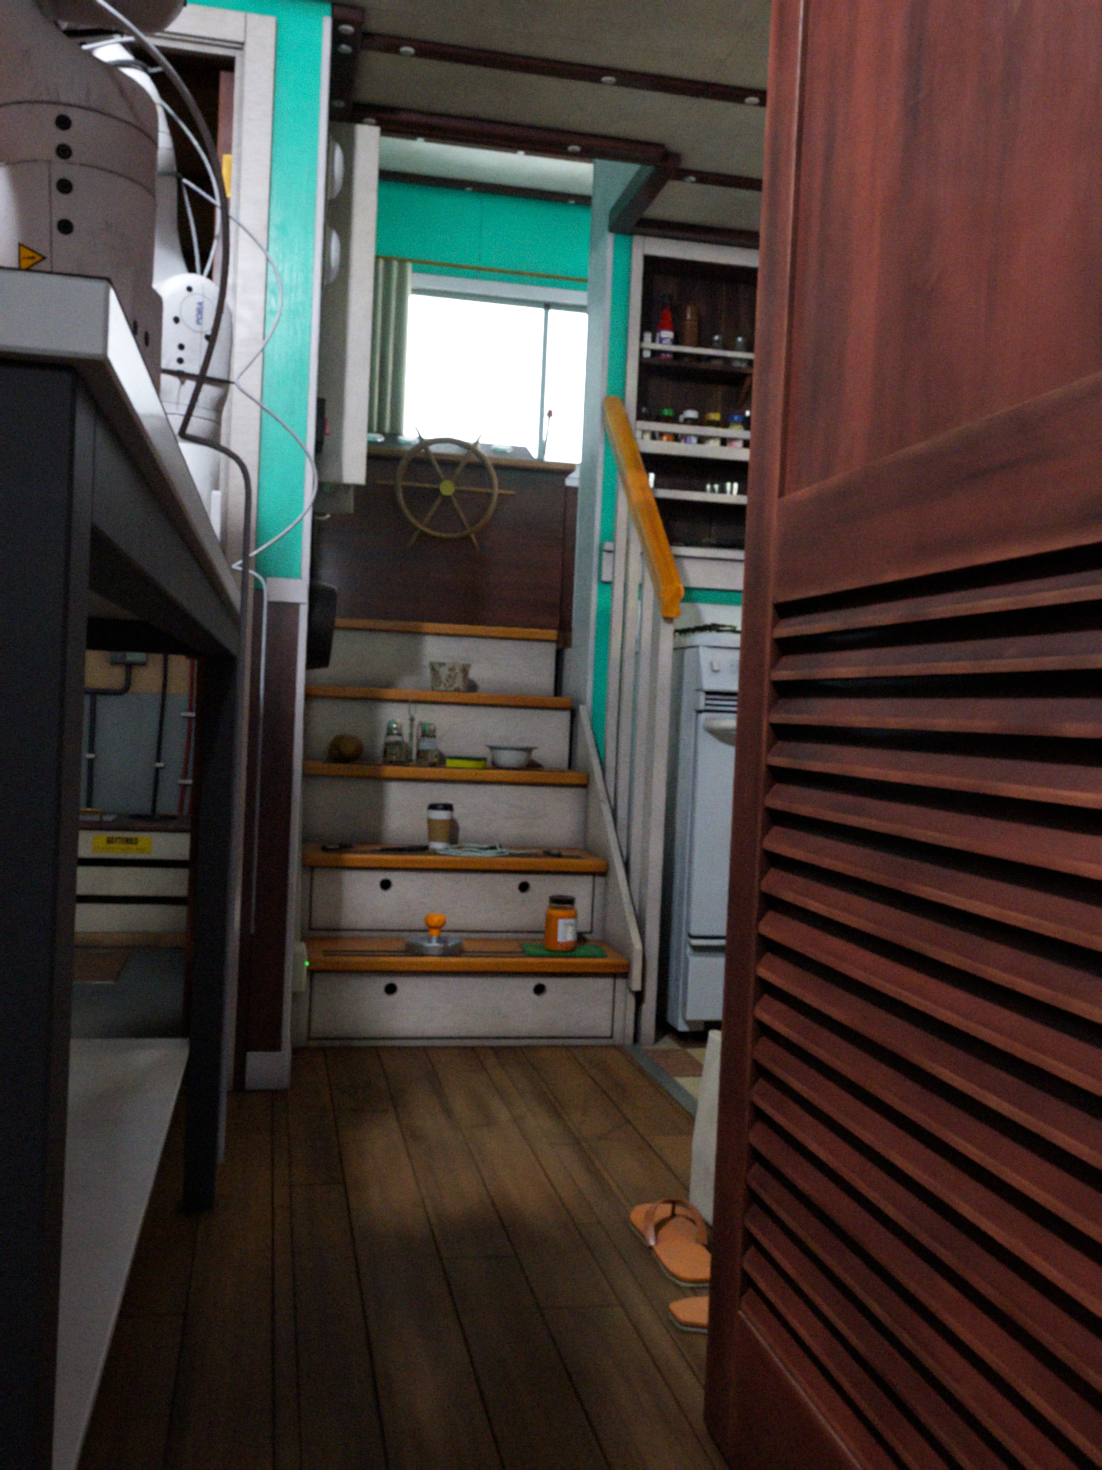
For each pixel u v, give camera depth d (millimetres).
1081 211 830
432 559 5448
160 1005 3166
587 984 2964
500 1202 2003
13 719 415
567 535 5985
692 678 3022
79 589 438
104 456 484
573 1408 1421
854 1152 1095
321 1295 1663
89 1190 1336
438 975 2897
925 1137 990
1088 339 817
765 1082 1292
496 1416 1398
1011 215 910
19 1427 421
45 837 418
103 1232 1234
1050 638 850
